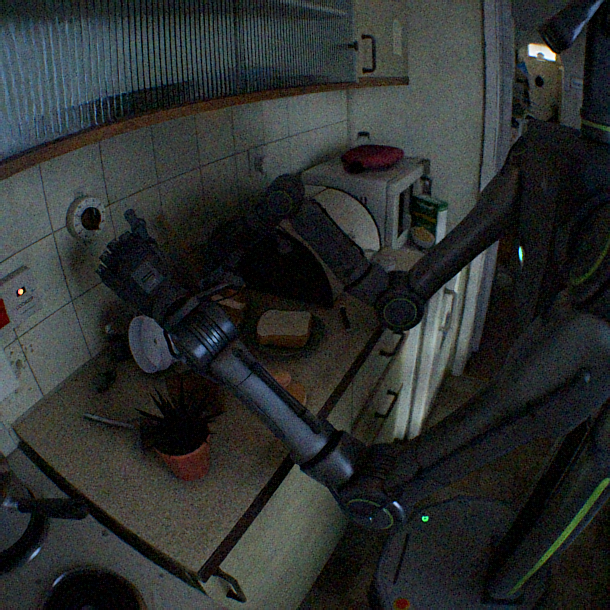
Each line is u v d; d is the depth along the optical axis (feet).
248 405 1.886
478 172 5.388
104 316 2.978
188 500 1.964
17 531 1.543
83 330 2.817
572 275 1.017
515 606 2.916
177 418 1.943
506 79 5.089
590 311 0.917
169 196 3.297
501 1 4.255
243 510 1.923
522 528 2.831
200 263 3.350
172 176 3.264
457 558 3.546
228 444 2.288
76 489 1.993
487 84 4.644
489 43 4.306
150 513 1.880
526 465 5.382
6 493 1.512
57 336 2.608
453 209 5.838
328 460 1.811
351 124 5.894
